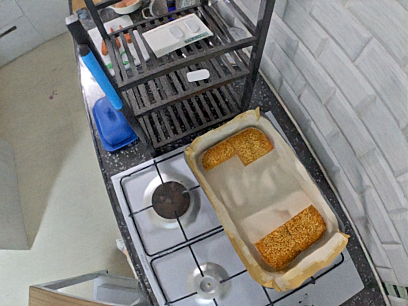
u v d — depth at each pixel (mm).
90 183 1572
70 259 1390
